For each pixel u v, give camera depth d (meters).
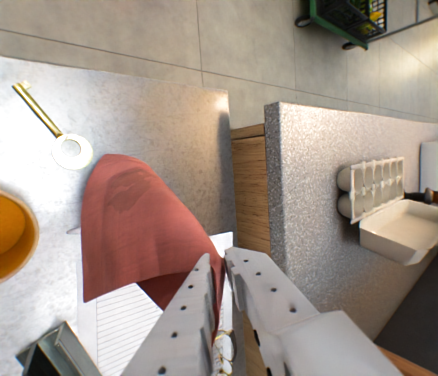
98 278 0.159
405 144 0.710
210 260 0.106
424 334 0.617
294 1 1.747
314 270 0.414
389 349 0.580
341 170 0.461
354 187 0.456
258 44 1.532
